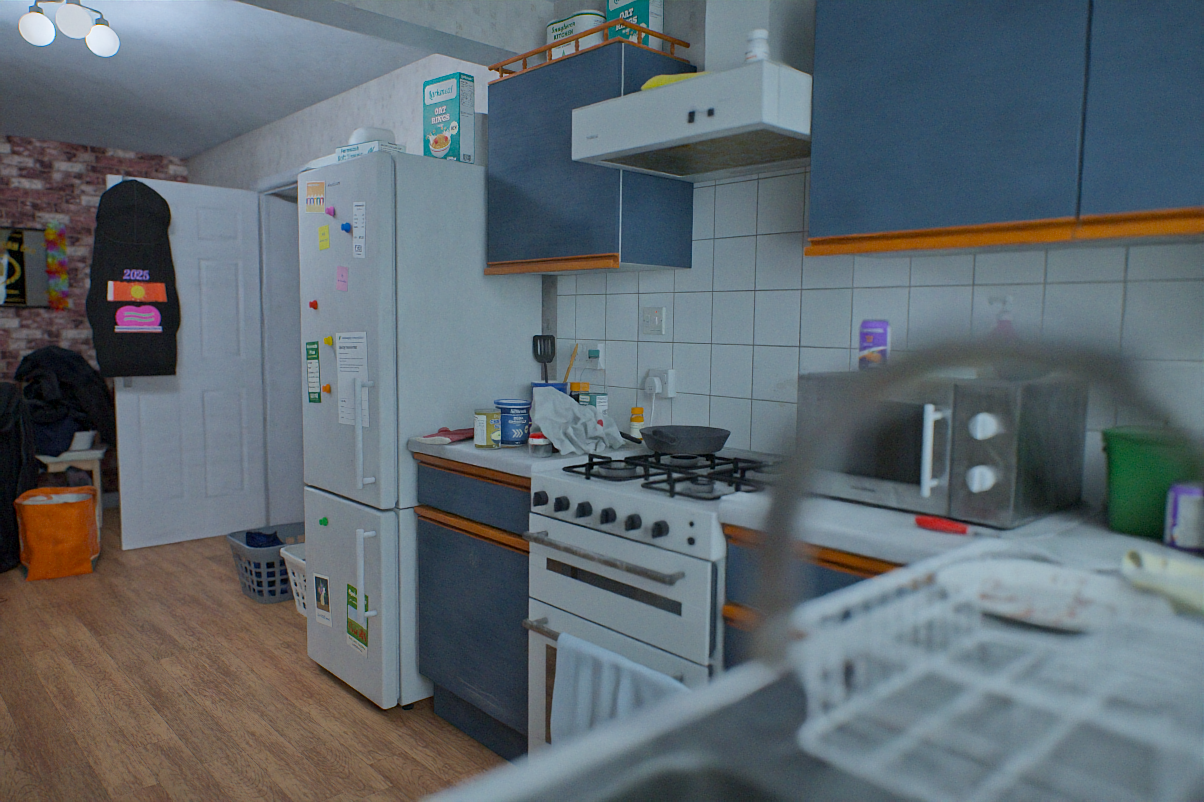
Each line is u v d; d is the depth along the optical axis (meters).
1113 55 1.398
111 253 4.316
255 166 4.937
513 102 2.588
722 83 1.789
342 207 2.684
